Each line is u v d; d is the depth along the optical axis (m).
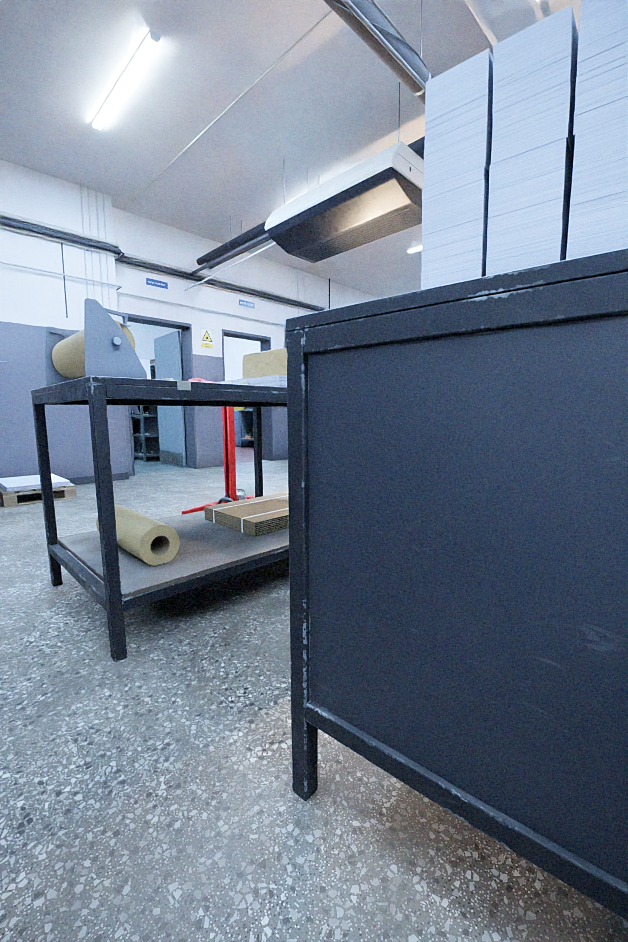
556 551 0.468
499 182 0.475
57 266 4.212
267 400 1.593
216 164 3.950
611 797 0.456
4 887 0.642
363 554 0.652
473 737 0.562
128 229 4.900
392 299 0.554
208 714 1.048
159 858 0.695
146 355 7.051
